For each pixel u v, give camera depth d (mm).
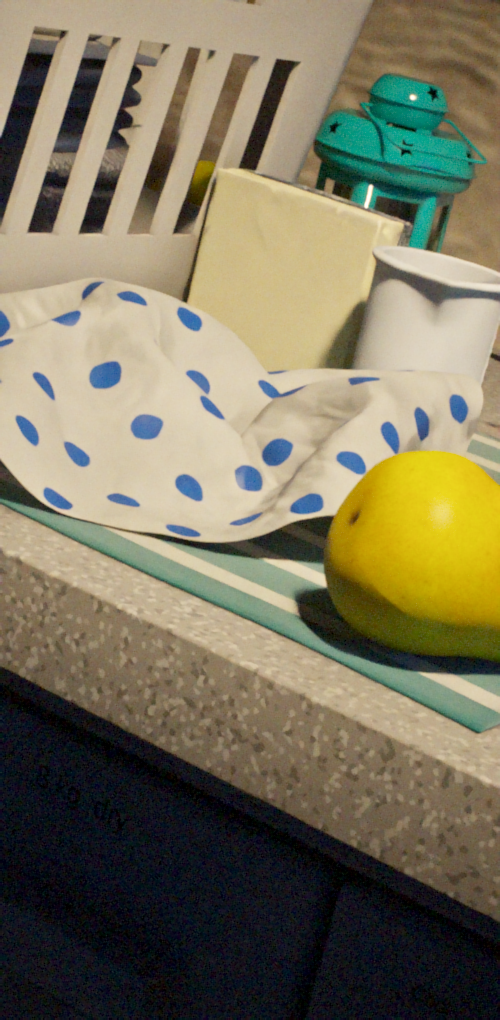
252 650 676
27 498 769
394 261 950
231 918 758
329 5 1087
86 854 793
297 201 1044
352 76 1335
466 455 999
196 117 1042
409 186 1194
